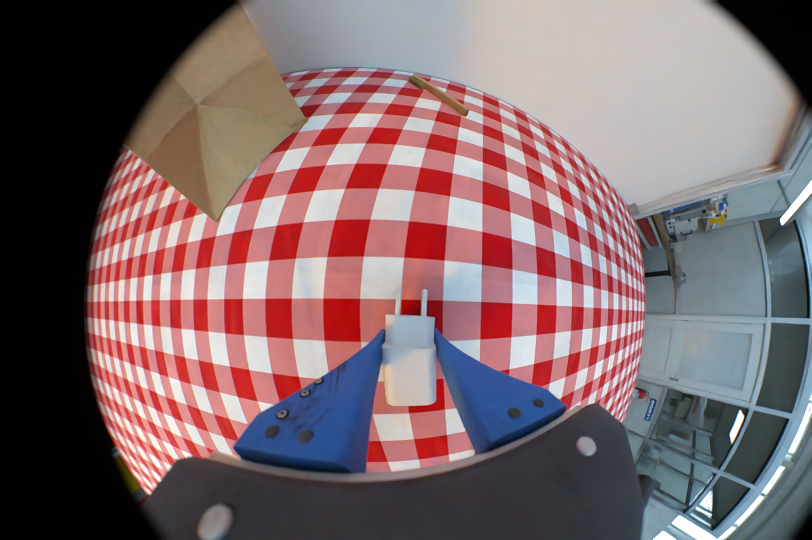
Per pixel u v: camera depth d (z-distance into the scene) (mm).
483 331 148
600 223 251
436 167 124
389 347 85
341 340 100
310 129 56
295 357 81
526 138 174
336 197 89
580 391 224
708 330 730
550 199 186
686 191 177
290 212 71
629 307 320
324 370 93
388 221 112
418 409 125
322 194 83
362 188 98
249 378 54
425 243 125
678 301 1139
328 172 81
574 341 205
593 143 210
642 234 617
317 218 85
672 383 1086
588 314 219
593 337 229
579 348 212
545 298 178
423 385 92
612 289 263
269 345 69
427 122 113
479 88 131
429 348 94
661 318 1374
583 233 217
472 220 141
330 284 96
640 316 387
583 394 230
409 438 120
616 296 273
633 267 348
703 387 669
